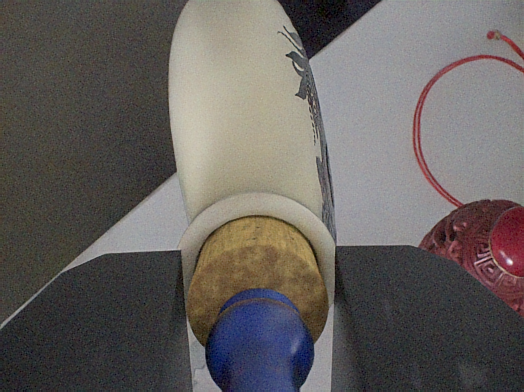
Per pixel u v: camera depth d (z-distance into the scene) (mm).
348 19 701
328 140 263
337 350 97
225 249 88
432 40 277
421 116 268
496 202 198
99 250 248
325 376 239
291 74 123
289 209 96
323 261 98
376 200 258
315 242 97
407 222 256
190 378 104
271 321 78
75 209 842
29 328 82
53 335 80
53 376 74
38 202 750
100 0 552
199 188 113
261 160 111
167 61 726
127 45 640
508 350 76
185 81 122
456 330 79
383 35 277
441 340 78
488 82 273
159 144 887
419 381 72
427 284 88
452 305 84
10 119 585
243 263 88
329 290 99
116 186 886
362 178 260
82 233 921
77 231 902
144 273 92
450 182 261
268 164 111
